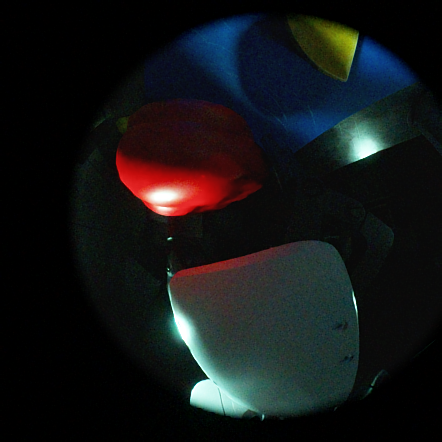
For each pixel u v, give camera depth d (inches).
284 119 5.12
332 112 4.17
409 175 36.48
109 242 7.63
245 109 4.51
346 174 51.55
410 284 59.45
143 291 12.46
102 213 5.88
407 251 112.07
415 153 23.01
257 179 2.14
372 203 38.18
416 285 54.00
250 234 111.74
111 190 7.16
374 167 37.65
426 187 38.05
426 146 16.57
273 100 4.03
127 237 13.57
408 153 25.22
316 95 3.47
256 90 3.49
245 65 2.23
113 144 3.52
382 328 30.20
